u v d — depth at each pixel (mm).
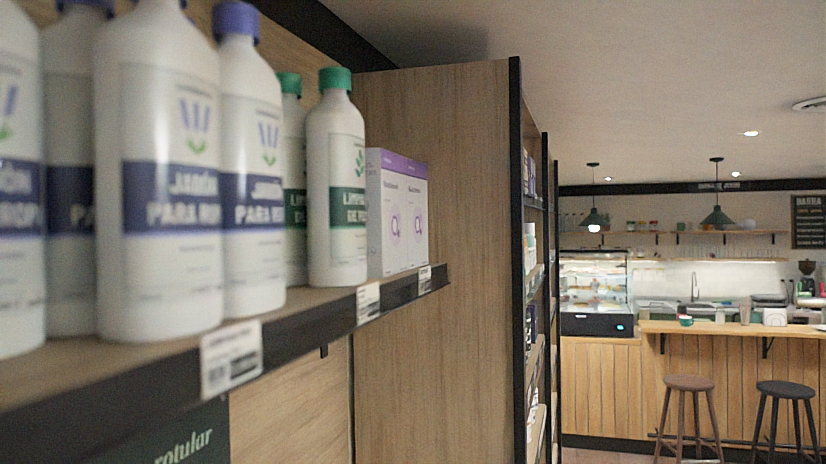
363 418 1106
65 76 359
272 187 463
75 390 253
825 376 3945
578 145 2995
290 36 859
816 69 1496
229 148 426
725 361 4130
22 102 322
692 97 1832
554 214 2773
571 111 2044
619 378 4346
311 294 569
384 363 1092
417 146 1067
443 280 941
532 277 1467
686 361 4207
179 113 359
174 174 355
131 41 339
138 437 282
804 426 3986
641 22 1121
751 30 1176
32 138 330
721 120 2278
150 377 298
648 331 4027
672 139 2816
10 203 314
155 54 346
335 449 995
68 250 360
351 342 1132
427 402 1068
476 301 1038
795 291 5940
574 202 6594
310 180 627
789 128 2509
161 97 348
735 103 1938
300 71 888
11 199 314
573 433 4451
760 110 2072
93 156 371
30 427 232
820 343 3952
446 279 962
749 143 3011
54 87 357
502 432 1027
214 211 392
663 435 4106
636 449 4331
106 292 344
